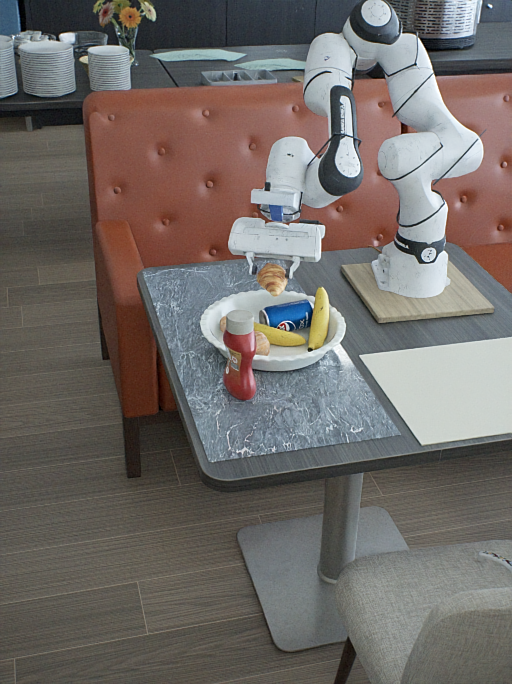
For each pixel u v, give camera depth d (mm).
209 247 3031
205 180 2963
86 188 4922
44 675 2128
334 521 2290
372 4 2019
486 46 4167
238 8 5775
